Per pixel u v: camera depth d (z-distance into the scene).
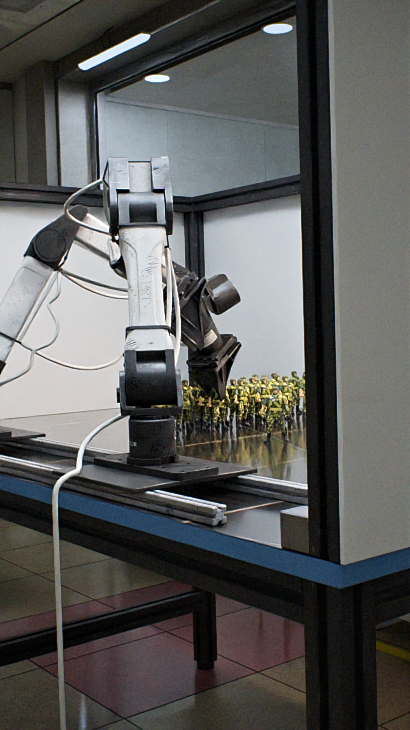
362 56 0.789
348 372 0.784
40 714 2.235
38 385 2.210
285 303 2.235
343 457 0.782
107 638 2.767
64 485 1.201
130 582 3.364
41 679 2.459
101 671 2.504
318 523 0.809
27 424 2.019
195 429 1.830
